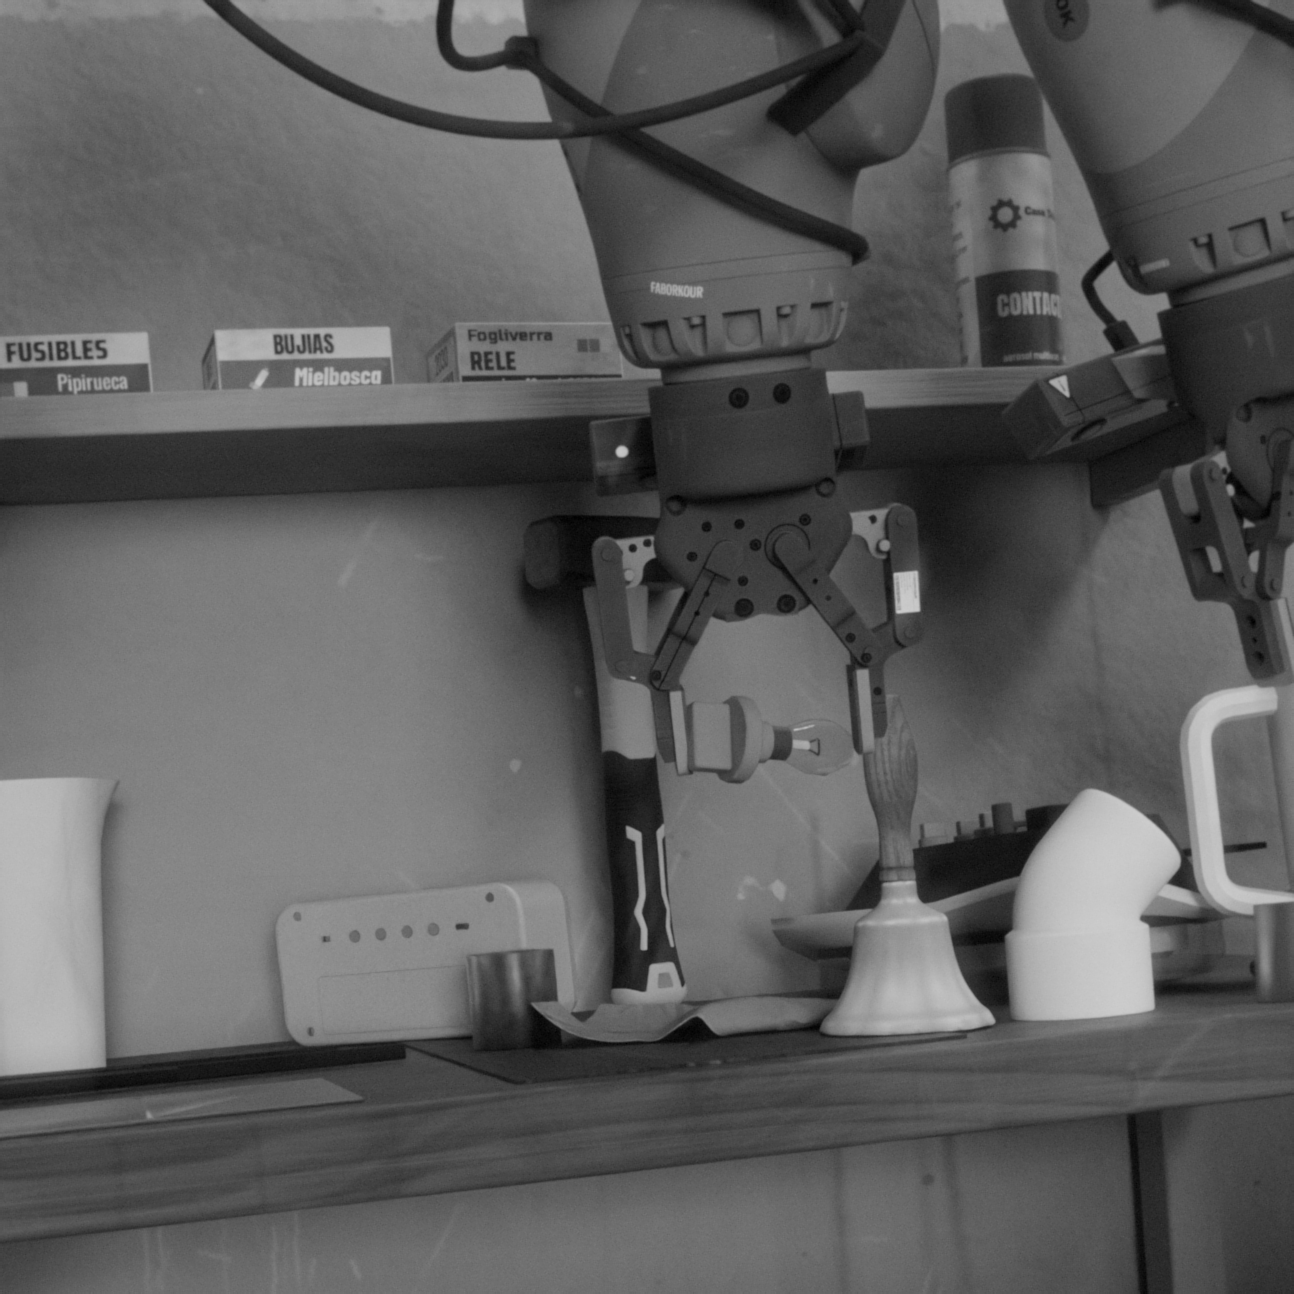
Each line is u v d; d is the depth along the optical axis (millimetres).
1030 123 1394
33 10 1362
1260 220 919
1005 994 1292
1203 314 944
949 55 1505
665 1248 1484
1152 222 930
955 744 1522
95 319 1377
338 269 1412
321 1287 1430
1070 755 1542
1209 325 944
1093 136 930
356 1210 1434
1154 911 1172
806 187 886
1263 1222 1589
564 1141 951
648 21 853
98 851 1279
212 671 1402
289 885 1417
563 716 1456
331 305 1412
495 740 1446
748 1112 970
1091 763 1546
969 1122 995
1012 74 1389
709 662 1478
